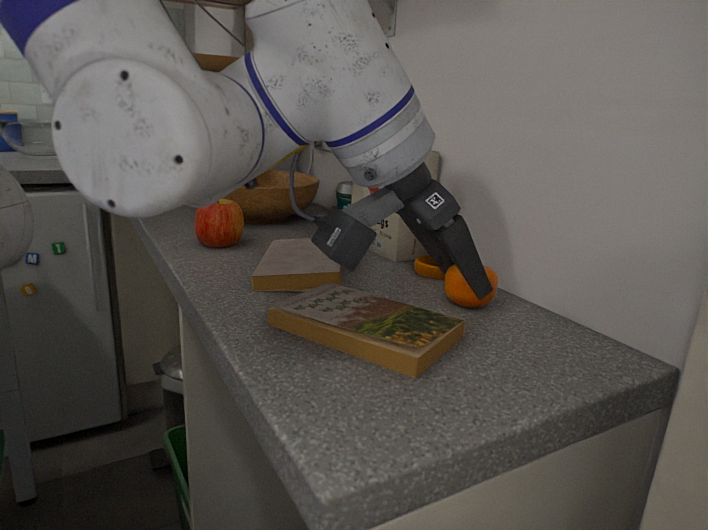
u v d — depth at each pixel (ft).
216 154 1.124
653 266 1.618
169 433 4.290
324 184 3.608
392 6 2.665
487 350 1.613
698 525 1.079
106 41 1.018
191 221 3.065
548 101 1.898
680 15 1.473
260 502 3.291
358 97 1.442
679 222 1.535
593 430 1.402
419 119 1.558
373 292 2.060
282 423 1.195
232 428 3.026
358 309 1.704
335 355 1.530
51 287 5.013
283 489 3.356
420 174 1.676
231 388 1.494
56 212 4.849
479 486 1.217
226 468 3.086
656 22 1.533
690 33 1.455
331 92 1.437
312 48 1.373
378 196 1.711
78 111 1.018
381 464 1.076
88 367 5.408
